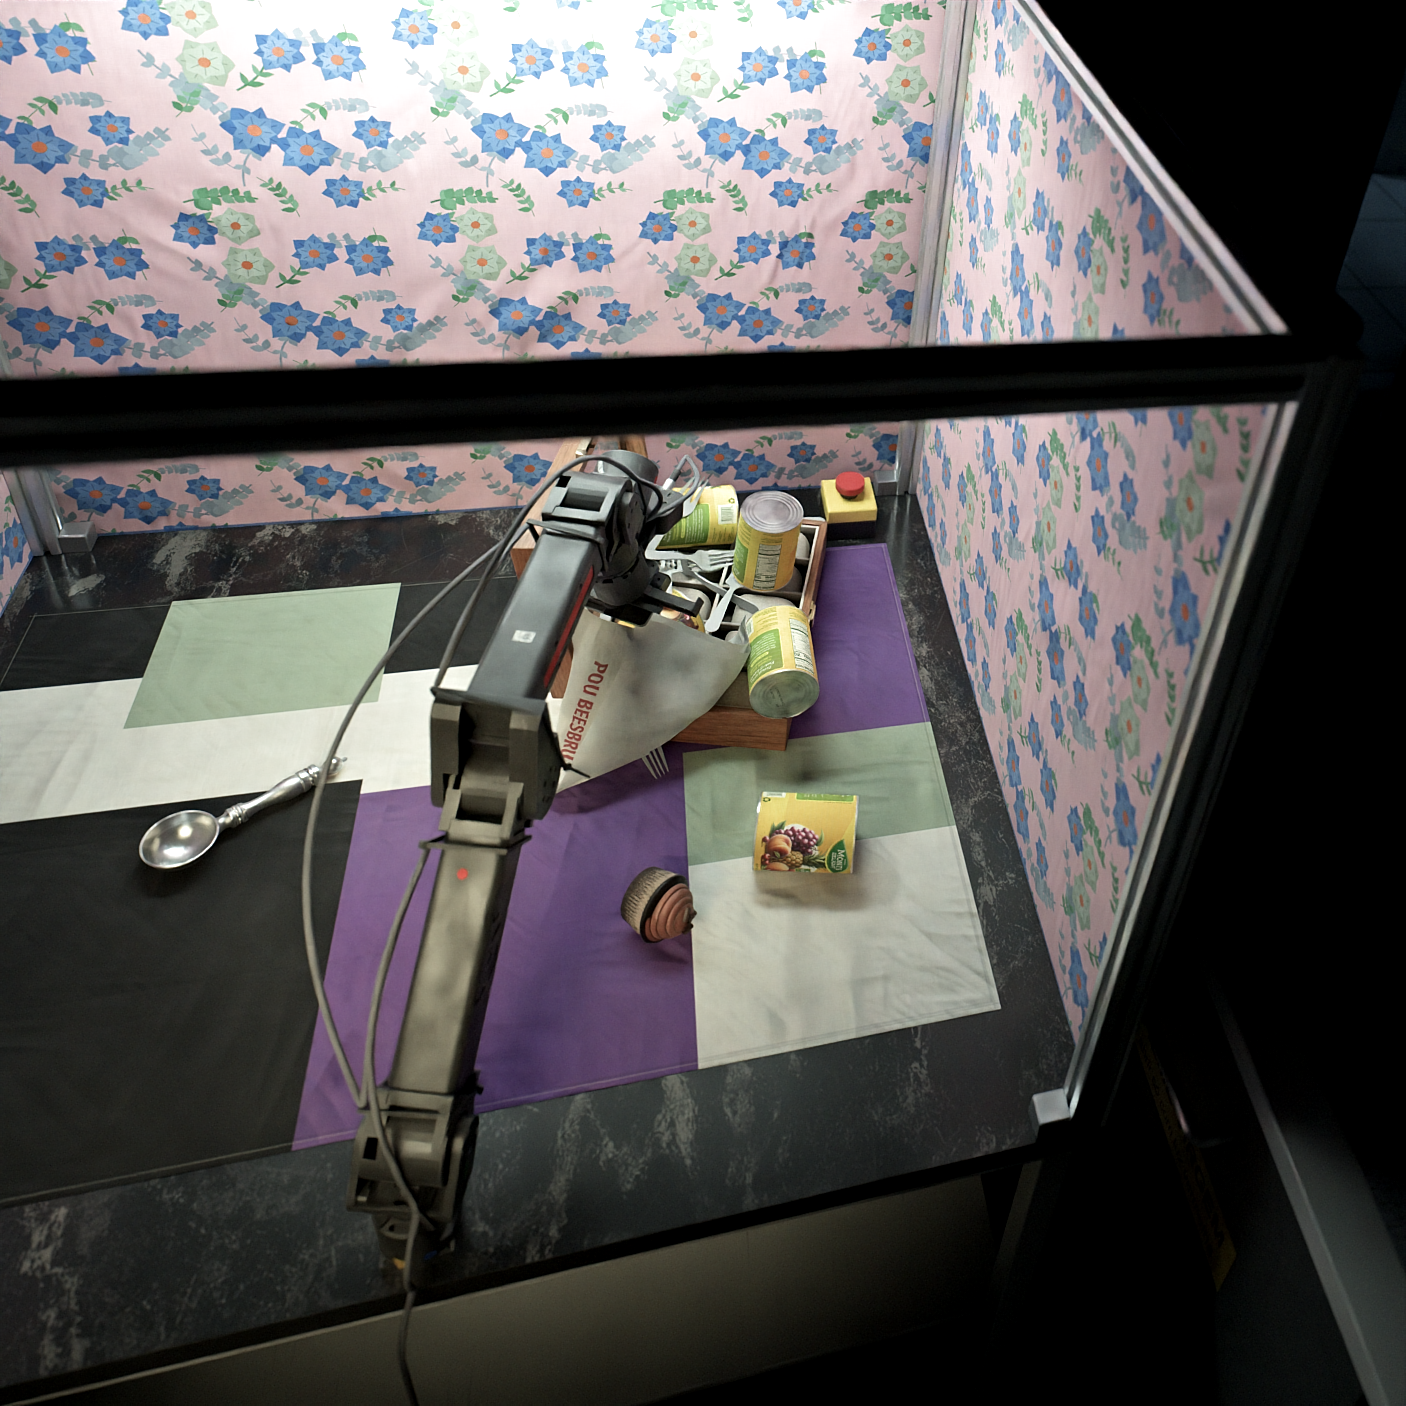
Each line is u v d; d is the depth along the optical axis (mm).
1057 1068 1186
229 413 539
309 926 966
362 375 567
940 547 1705
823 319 1675
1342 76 2881
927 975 1243
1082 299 1138
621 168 1484
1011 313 1355
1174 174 875
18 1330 923
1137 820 1039
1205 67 2105
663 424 602
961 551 1593
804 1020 1189
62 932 1160
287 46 1314
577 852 1299
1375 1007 1079
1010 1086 1166
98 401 528
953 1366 1552
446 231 1469
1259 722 1328
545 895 1256
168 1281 959
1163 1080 1232
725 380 602
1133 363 666
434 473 1643
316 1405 1268
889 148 1564
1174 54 2077
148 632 1451
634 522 1209
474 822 1002
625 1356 1336
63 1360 912
